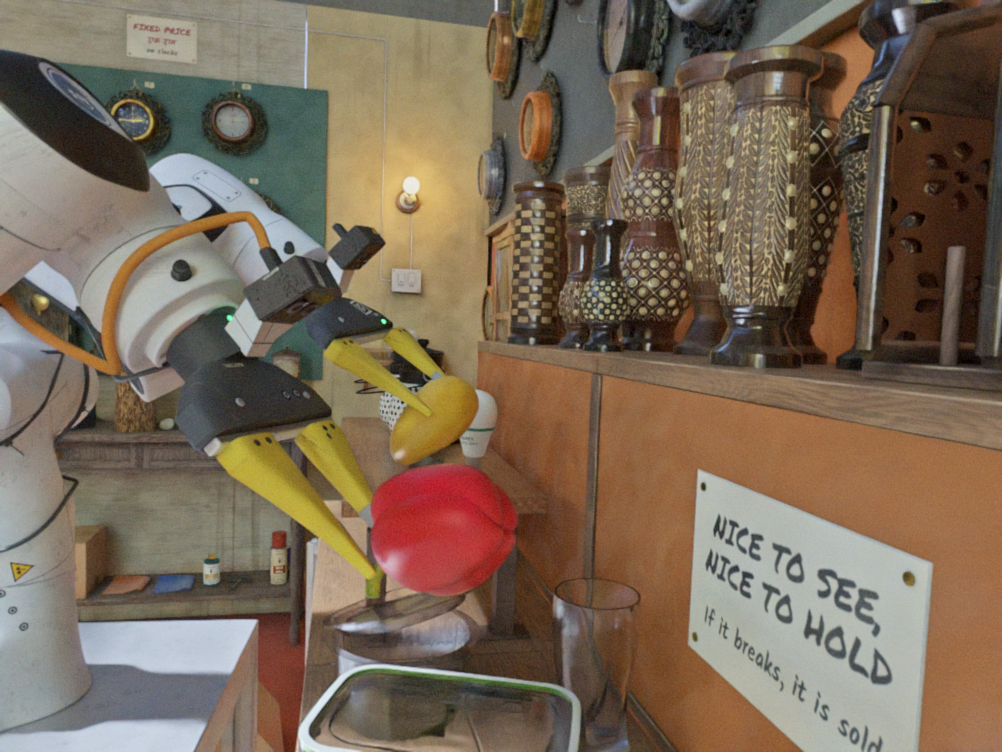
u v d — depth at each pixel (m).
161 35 2.637
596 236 0.983
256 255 0.683
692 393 0.606
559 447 0.969
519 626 0.897
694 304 0.960
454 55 2.873
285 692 2.268
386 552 0.406
